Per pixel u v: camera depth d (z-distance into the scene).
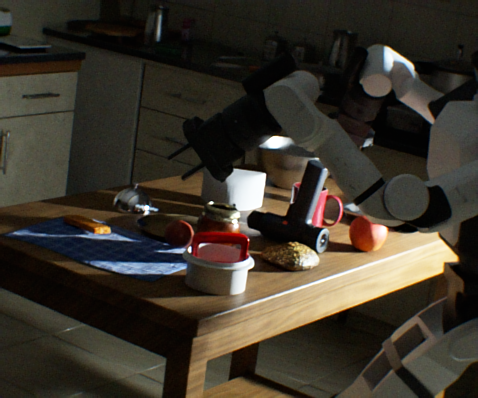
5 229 2.604
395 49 5.141
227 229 2.534
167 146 5.207
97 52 5.359
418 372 2.469
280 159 3.208
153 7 5.308
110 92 5.341
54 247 2.526
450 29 4.981
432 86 4.641
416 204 2.113
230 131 2.181
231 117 2.181
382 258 2.763
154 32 5.322
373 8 5.179
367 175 2.137
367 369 2.565
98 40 5.316
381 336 4.770
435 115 2.608
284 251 2.599
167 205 2.958
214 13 5.666
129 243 2.622
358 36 5.238
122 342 4.376
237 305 2.337
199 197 3.069
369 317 4.793
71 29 5.546
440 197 2.131
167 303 2.297
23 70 4.724
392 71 2.906
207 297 2.359
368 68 2.825
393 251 2.829
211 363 4.299
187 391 2.305
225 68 5.007
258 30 5.535
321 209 2.888
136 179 5.329
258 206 3.048
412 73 2.877
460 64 4.590
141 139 5.286
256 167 3.466
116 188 3.048
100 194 2.974
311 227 2.734
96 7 5.741
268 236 2.797
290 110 2.121
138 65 5.231
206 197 3.029
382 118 4.697
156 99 5.212
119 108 5.322
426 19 5.040
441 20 5.000
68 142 5.032
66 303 2.469
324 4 5.317
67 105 4.973
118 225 2.743
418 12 5.057
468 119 2.374
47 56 4.778
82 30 5.558
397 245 2.882
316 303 2.629
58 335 4.357
